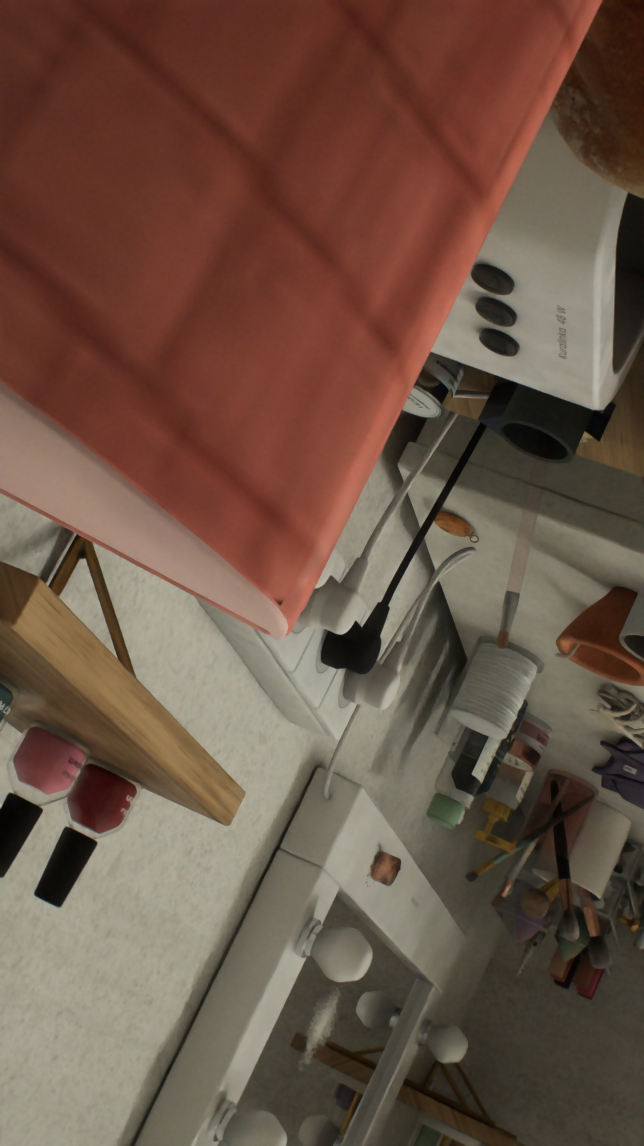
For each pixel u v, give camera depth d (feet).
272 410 0.454
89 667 2.087
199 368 0.436
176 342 0.431
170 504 0.432
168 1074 4.357
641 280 2.694
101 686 2.139
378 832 4.862
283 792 4.419
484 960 8.301
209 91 0.436
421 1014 6.491
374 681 4.017
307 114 0.457
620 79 1.402
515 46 0.513
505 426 2.903
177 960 4.132
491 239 2.219
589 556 4.023
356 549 4.249
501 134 0.512
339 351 0.470
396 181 0.481
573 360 2.432
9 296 0.401
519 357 2.504
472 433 4.057
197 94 0.434
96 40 0.416
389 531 4.442
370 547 3.587
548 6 0.523
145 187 0.424
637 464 3.407
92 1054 3.832
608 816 6.399
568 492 3.953
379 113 0.475
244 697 3.897
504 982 8.379
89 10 0.416
